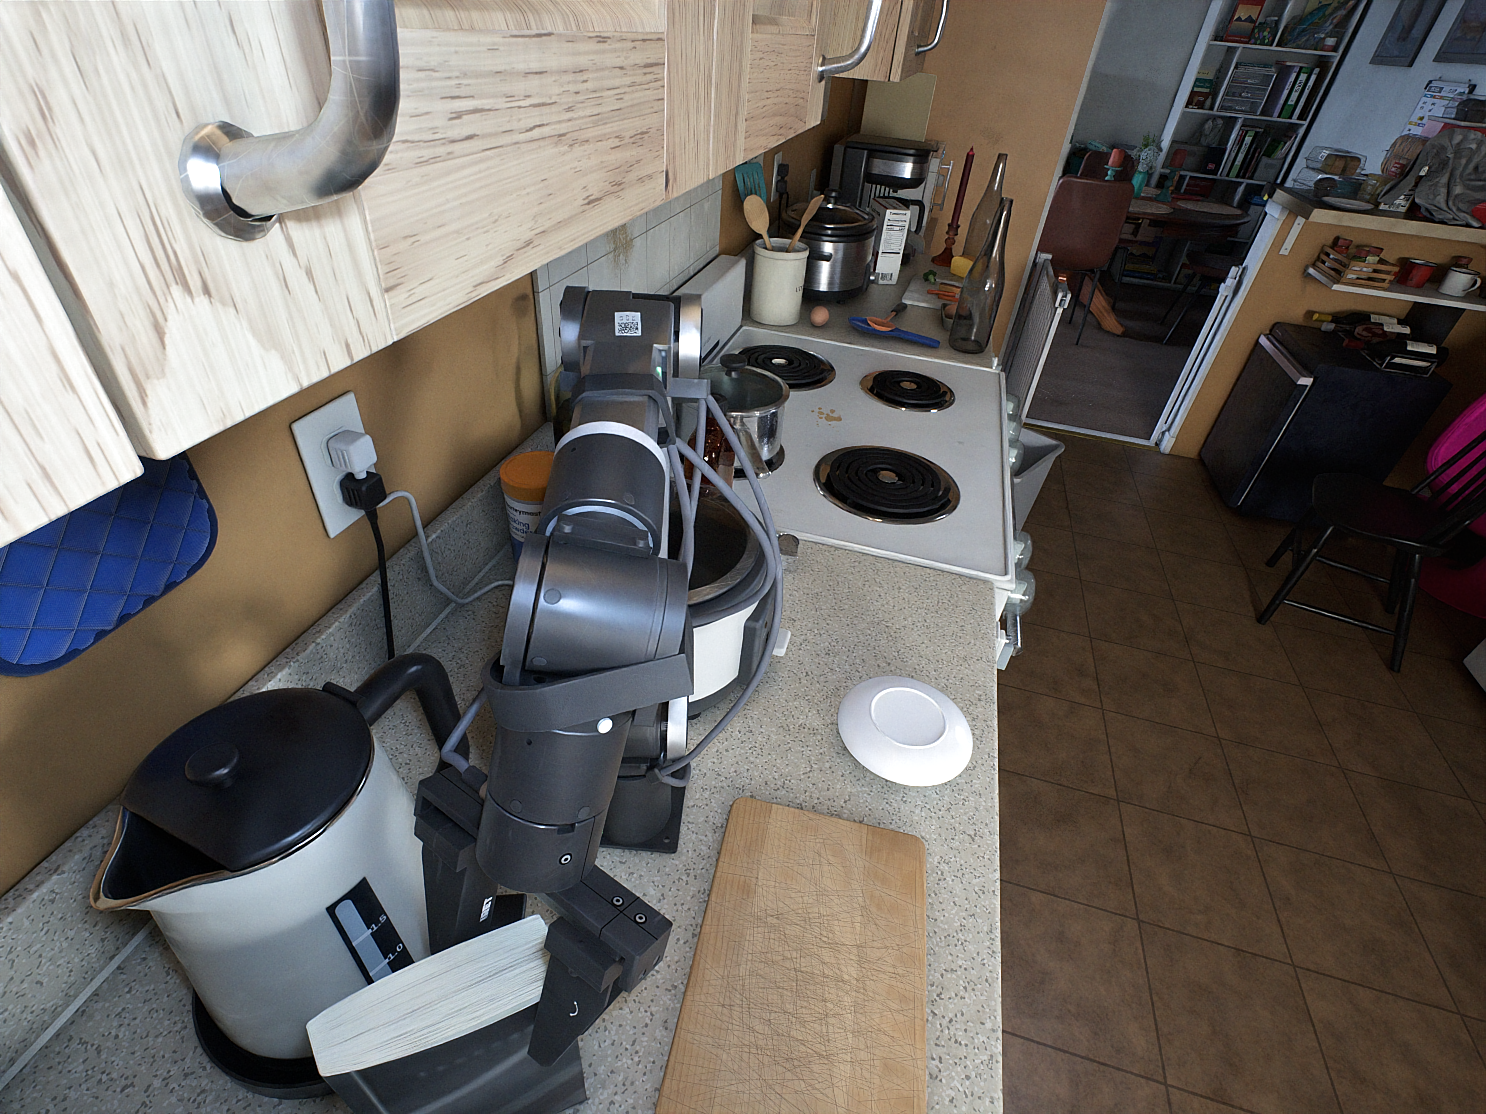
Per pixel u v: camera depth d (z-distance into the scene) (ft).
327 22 0.370
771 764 2.212
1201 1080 4.232
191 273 0.446
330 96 0.393
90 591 1.392
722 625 2.090
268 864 1.160
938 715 2.192
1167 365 13.889
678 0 1.041
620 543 0.979
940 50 8.791
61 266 0.383
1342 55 15.191
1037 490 7.906
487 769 2.120
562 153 0.831
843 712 2.209
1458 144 7.508
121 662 1.569
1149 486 9.967
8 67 0.340
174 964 1.646
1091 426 11.393
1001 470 3.841
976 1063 1.612
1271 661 7.246
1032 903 5.020
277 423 1.824
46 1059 1.487
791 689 2.465
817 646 2.644
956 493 3.592
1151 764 6.078
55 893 1.472
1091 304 15.238
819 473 3.645
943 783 2.205
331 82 0.391
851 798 2.137
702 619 1.642
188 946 1.220
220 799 1.200
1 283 0.356
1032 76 8.695
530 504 2.632
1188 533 9.065
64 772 1.503
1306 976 4.763
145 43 0.393
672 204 4.015
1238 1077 4.259
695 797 2.099
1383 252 8.754
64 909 1.498
